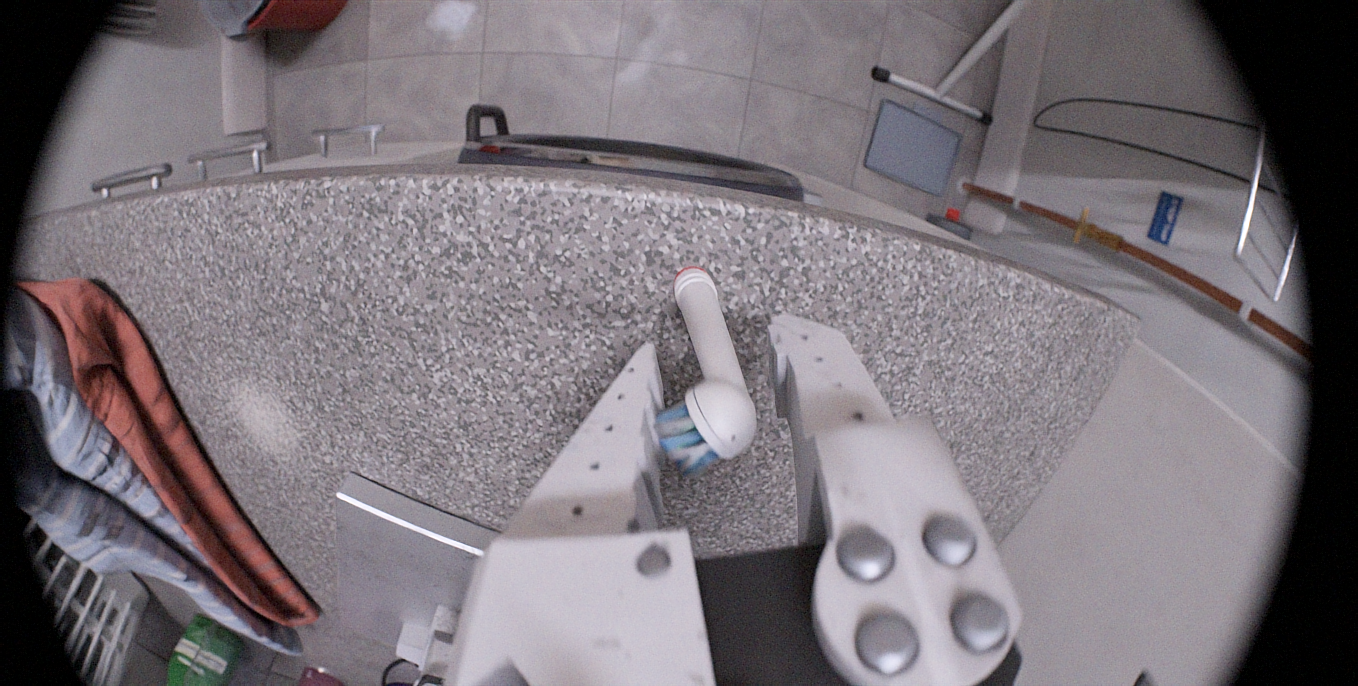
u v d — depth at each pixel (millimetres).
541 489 71
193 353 147
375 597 222
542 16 748
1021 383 181
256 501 201
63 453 95
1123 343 173
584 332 156
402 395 166
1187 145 368
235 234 123
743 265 146
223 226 120
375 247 134
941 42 774
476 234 135
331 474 189
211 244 123
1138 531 155
